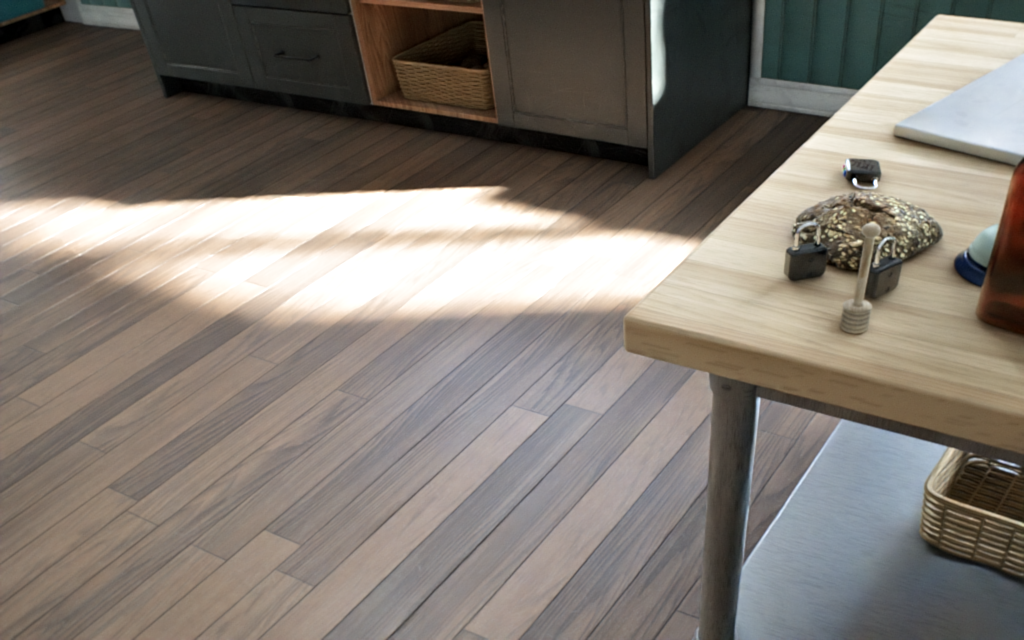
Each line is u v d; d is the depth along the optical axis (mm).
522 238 2521
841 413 839
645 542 1648
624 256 2410
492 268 2411
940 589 1237
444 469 1835
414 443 1902
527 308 2257
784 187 976
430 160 2951
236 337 2250
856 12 2749
